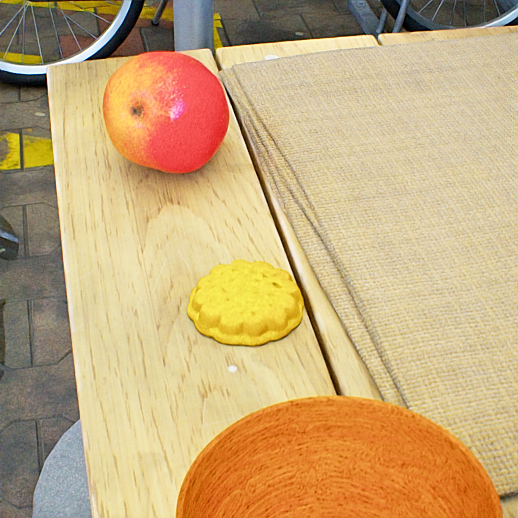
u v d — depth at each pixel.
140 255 0.596
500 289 0.565
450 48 0.777
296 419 0.436
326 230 0.600
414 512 0.429
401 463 0.435
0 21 2.665
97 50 2.369
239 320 0.536
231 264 0.570
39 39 2.583
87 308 0.561
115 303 0.564
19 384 1.654
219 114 0.627
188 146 0.621
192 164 0.635
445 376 0.510
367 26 2.578
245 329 0.537
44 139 2.216
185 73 0.616
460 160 0.663
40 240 1.947
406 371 0.513
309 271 0.586
